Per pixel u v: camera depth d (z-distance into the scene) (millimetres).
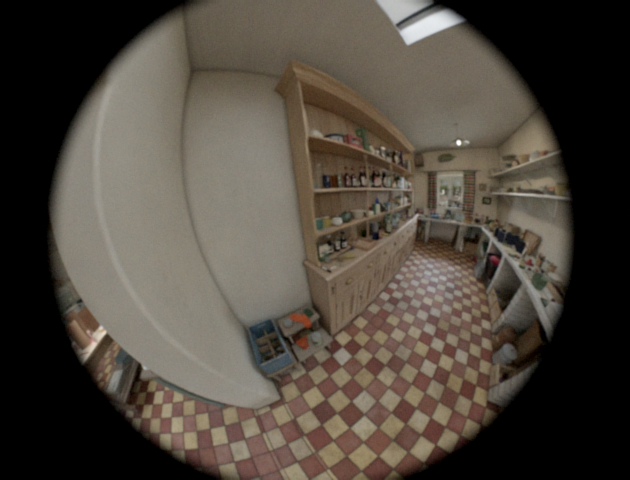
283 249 979
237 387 269
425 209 2725
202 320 353
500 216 917
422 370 455
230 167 650
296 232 1018
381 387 471
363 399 419
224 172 637
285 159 846
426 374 404
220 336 422
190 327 256
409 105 847
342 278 943
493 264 706
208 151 542
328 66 511
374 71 500
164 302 193
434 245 2477
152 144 184
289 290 1080
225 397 230
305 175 784
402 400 301
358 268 1061
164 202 305
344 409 372
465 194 1684
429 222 2500
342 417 311
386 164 1451
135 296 103
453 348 460
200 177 556
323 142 777
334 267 934
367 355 803
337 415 333
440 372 347
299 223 1019
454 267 1491
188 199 540
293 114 679
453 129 947
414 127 1325
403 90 638
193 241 548
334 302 963
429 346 628
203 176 566
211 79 346
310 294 1240
